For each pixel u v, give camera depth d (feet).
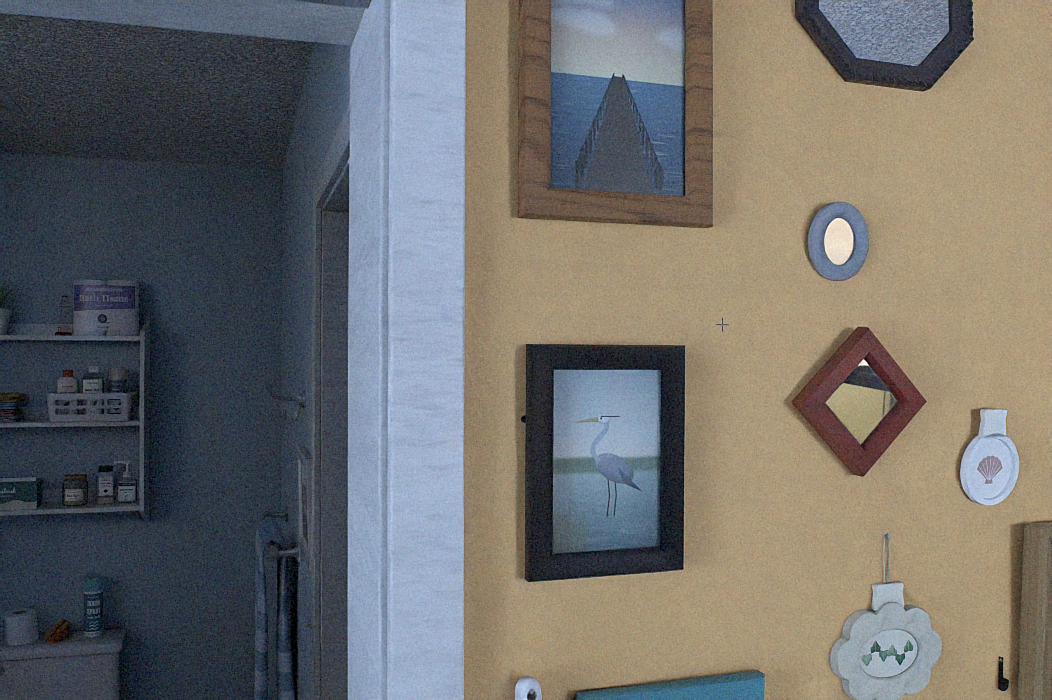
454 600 2.196
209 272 11.064
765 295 2.526
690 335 2.452
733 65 2.503
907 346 2.676
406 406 2.165
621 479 2.356
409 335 2.169
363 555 2.449
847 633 2.575
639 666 2.396
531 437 2.255
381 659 2.187
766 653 2.517
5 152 10.326
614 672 2.374
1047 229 2.853
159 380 10.873
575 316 2.350
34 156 10.467
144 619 10.788
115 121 9.013
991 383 2.774
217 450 11.072
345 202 5.658
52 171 10.526
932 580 2.697
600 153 2.348
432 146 2.191
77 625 10.557
